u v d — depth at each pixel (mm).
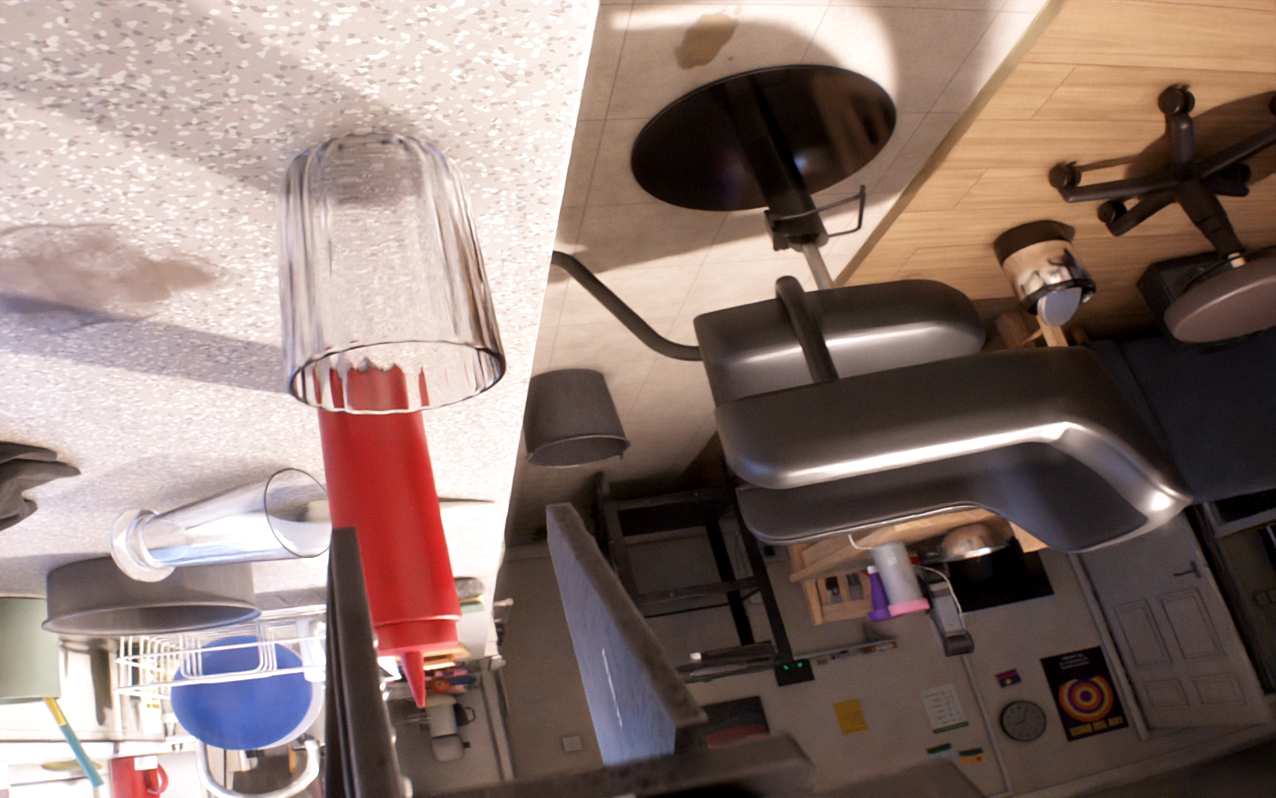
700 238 2109
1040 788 4856
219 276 380
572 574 169
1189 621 4682
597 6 269
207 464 605
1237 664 4362
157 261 358
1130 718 5121
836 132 1761
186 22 243
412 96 294
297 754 2745
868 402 1192
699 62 1507
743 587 3761
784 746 122
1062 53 1618
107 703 1331
